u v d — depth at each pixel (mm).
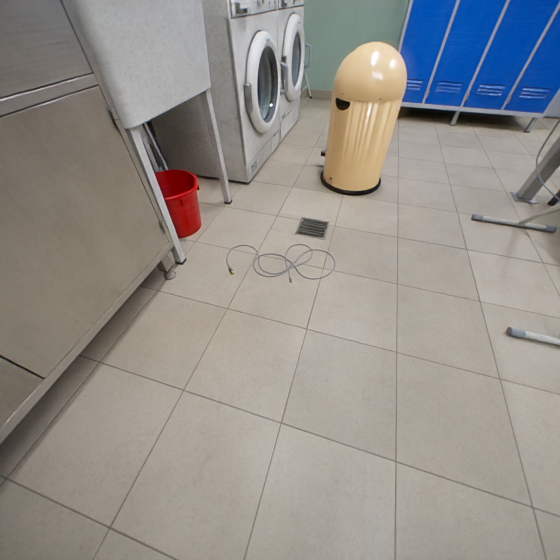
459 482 626
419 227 1289
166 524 576
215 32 1061
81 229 621
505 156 1834
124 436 688
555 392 765
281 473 636
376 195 1488
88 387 773
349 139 1288
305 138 2048
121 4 604
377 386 775
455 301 986
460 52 1892
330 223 1311
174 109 1343
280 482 625
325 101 2712
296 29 1629
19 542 557
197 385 777
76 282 637
